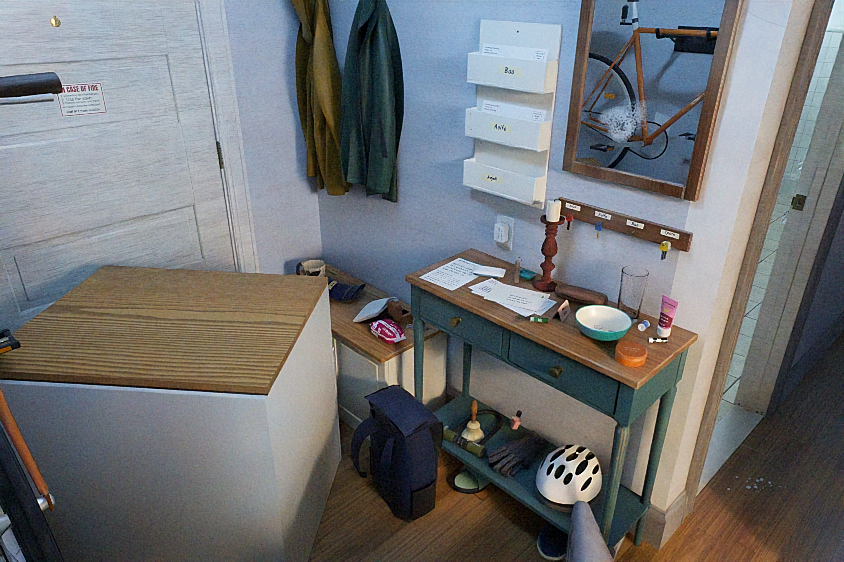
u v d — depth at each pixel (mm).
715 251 1603
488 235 2154
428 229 2369
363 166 2353
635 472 2017
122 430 1582
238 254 2632
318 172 2655
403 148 2328
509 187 1940
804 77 1502
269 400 1521
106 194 2202
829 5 1446
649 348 1632
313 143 2585
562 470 2093
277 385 1576
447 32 2006
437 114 2149
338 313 2500
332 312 2507
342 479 2300
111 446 1610
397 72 2218
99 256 2258
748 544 2063
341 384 2517
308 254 2918
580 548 1158
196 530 1720
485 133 1942
